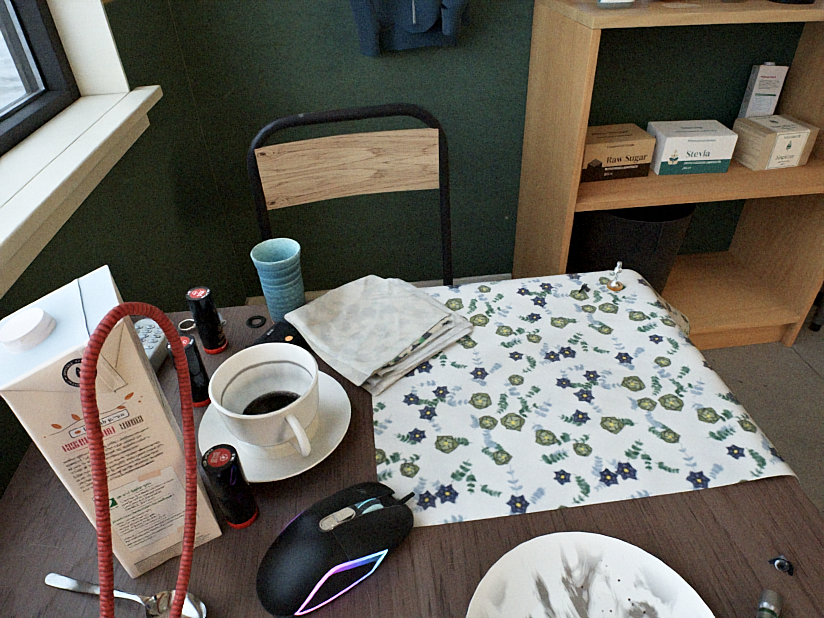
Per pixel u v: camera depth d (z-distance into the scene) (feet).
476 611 1.179
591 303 2.131
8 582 1.306
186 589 1.159
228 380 1.612
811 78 4.773
